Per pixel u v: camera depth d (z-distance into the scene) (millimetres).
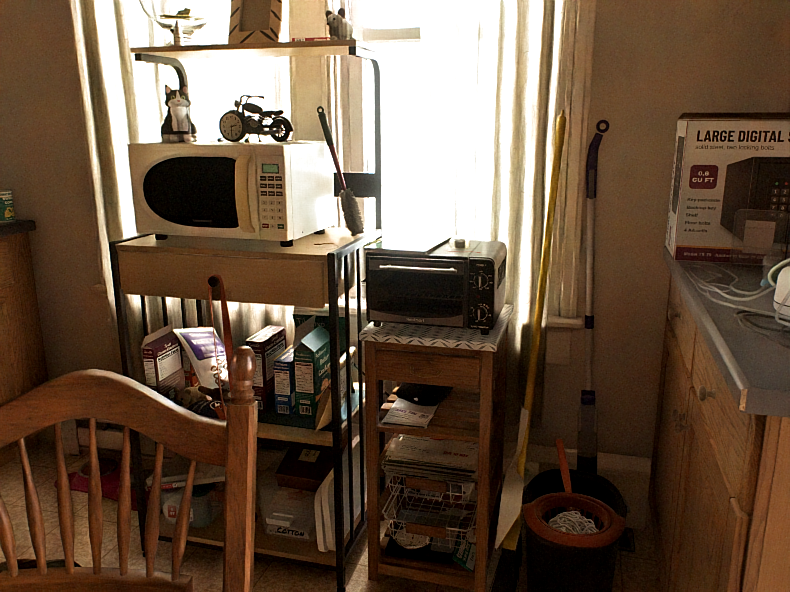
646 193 1974
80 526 2232
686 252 1760
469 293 1693
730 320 1255
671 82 1888
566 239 2038
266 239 1744
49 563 1438
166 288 1819
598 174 1996
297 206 1767
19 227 2474
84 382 888
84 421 2704
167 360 2038
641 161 1957
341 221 2254
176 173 1794
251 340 1927
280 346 2027
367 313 1774
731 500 1072
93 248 2527
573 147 1969
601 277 2064
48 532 2200
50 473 2567
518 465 1943
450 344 1699
